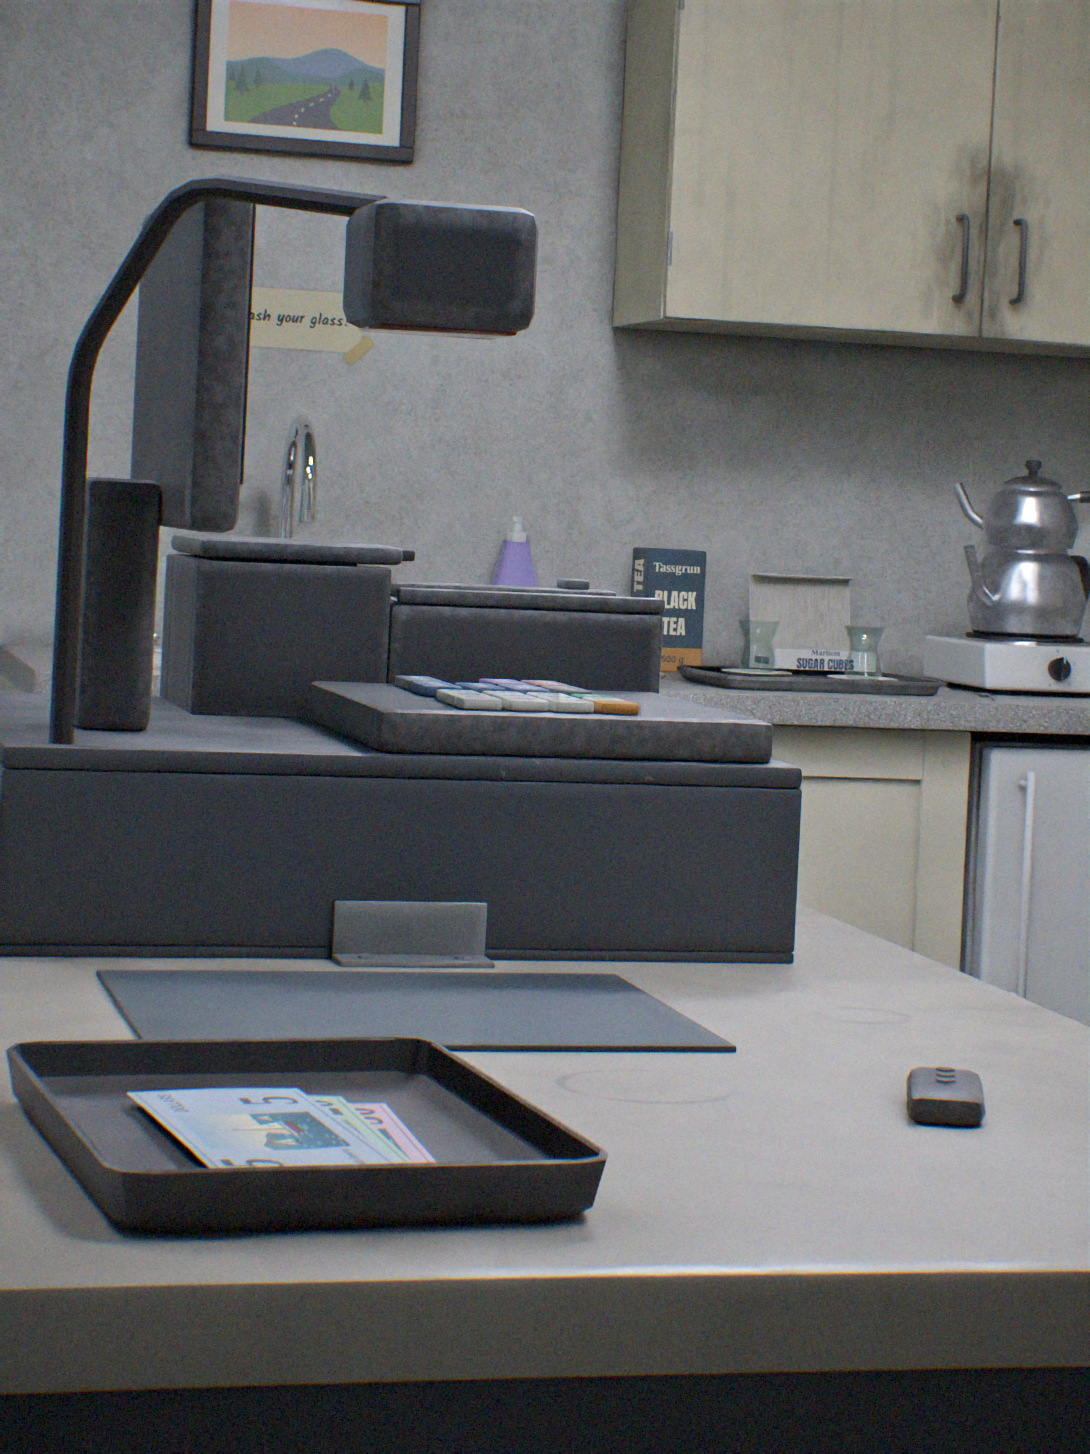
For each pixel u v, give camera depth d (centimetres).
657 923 169.6
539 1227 106.4
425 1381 99.8
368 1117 121.1
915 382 516.8
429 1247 102.9
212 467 162.9
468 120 496.5
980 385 519.7
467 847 166.8
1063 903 461.0
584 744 168.9
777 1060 141.1
